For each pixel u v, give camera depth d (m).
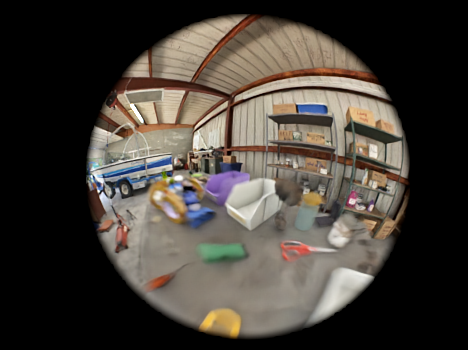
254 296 0.057
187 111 3.524
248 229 0.300
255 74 1.433
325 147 0.899
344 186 1.104
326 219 0.268
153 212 0.248
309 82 0.809
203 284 0.070
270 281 0.096
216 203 0.462
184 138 5.840
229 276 0.112
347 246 0.092
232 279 0.104
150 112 1.763
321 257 0.118
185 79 1.083
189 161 5.514
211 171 3.503
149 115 1.942
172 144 5.139
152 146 3.692
